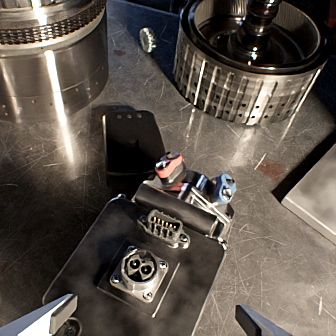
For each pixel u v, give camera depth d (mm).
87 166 490
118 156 464
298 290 417
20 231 427
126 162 460
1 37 408
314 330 393
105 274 267
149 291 261
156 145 481
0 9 398
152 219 294
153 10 726
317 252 448
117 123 497
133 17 705
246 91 506
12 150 493
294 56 585
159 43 665
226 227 351
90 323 250
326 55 535
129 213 303
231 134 550
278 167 521
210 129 552
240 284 415
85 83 520
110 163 456
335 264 441
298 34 600
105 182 478
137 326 252
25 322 103
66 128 525
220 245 294
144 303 258
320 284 424
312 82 539
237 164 517
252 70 490
